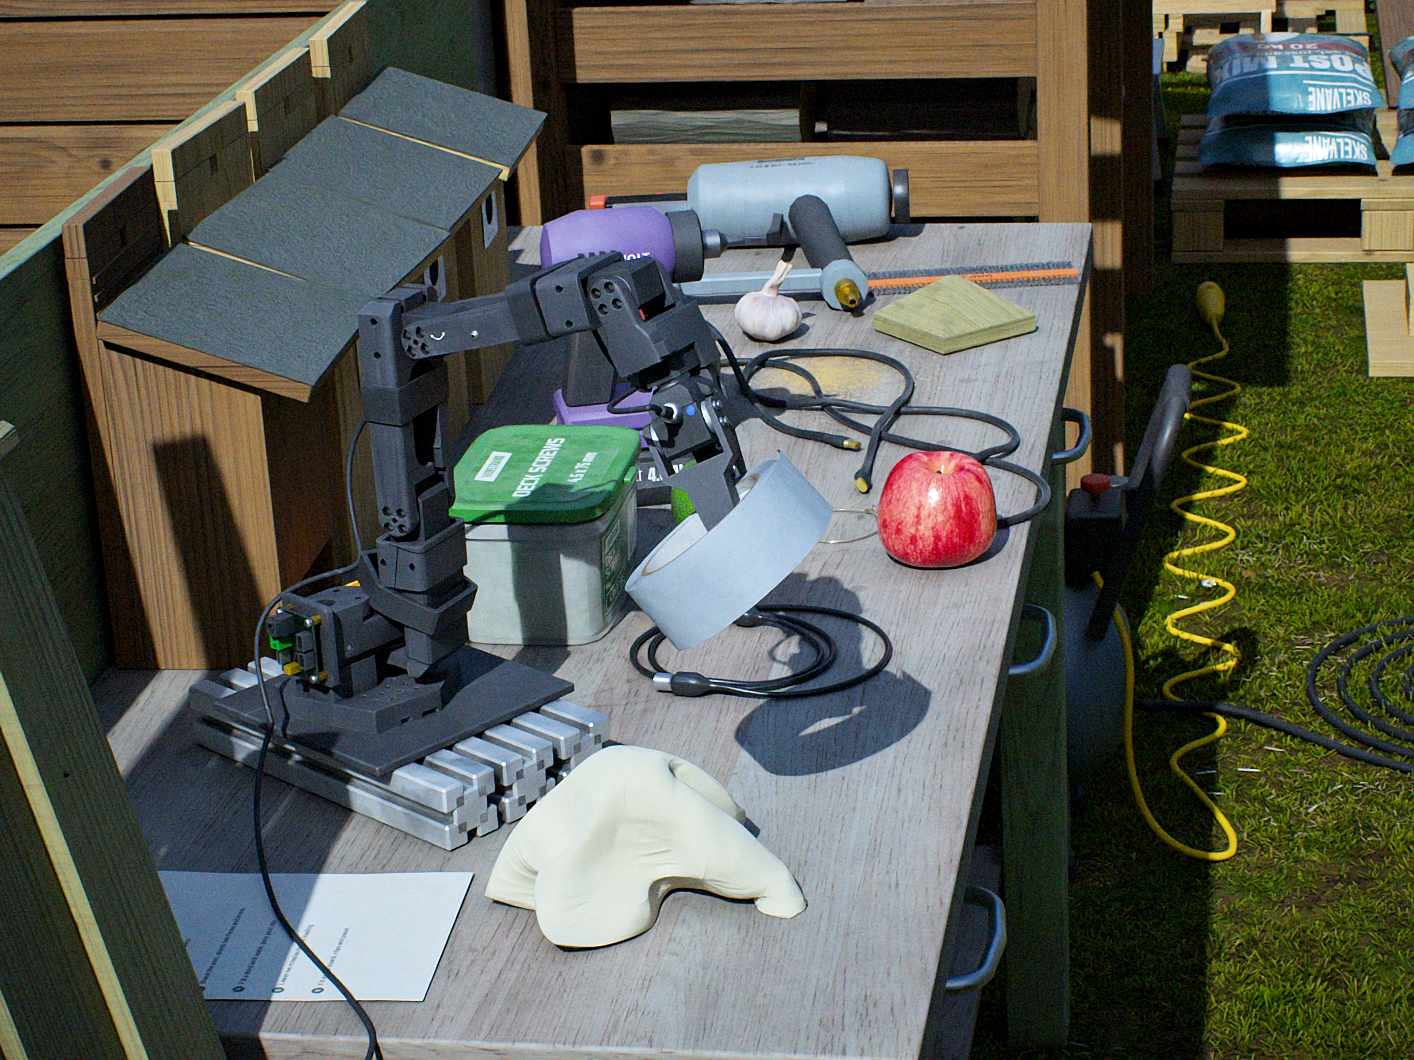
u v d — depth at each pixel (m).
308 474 2.181
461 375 2.587
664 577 1.717
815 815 1.884
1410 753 3.911
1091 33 4.527
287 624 1.899
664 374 1.783
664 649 2.134
